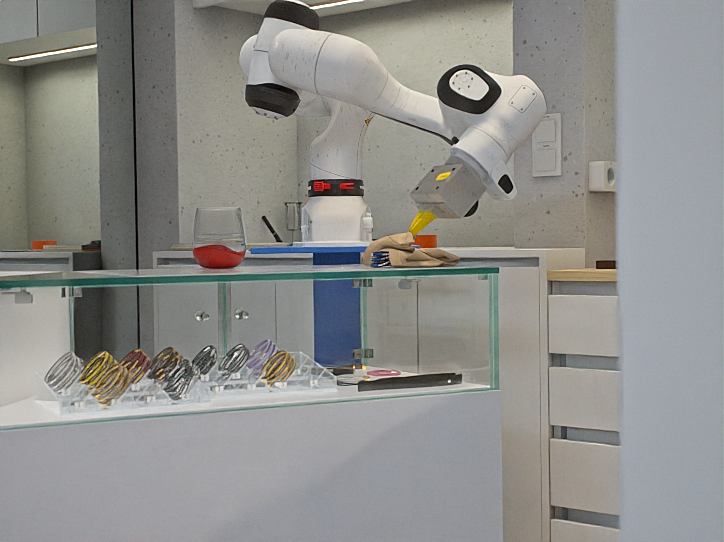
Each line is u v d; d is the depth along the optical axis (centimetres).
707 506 89.7
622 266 93.4
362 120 252.1
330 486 179.0
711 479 89.5
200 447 169.8
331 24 399.9
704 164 89.0
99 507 163.6
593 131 292.4
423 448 186.0
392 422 183.5
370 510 182.1
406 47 380.6
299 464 176.7
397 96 215.8
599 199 295.1
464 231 368.8
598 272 267.7
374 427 182.1
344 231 245.1
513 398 282.9
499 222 360.6
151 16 375.4
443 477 187.7
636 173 92.4
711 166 88.7
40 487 160.0
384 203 388.2
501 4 357.9
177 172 370.3
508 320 283.0
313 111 255.6
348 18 395.2
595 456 269.7
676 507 91.3
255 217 396.2
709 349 89.2
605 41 296.6
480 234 365.1
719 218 88.4
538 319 277.9
